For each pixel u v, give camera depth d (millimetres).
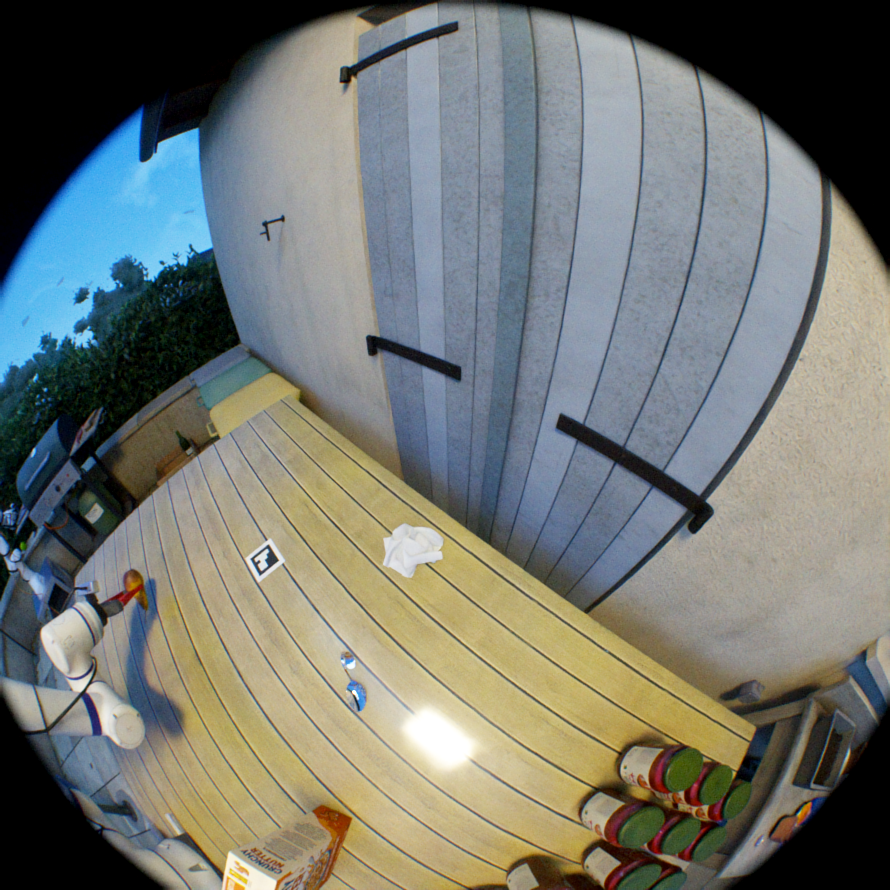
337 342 944
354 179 429
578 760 374
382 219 486
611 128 140
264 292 1134
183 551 651
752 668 426
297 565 646
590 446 526
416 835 286
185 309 1580
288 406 1055
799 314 139
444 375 698
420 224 447
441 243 455
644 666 477
